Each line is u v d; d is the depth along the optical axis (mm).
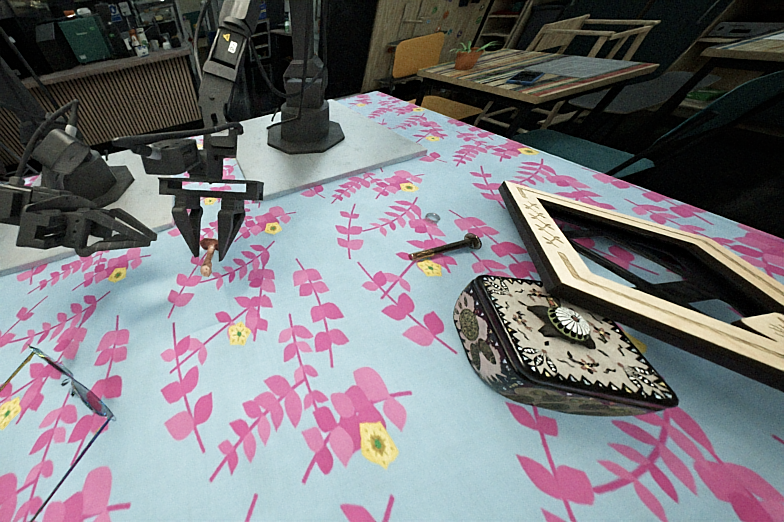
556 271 208
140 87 2401
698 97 1731
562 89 869
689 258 271
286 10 3415
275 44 3572
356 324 285
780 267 265
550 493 178
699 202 1246
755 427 187
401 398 230
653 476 177
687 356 223
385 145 545
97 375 284
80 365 295
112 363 292
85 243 272
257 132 698
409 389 234
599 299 189
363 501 188
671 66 1760
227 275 362
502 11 2666
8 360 313
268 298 325
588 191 382
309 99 554
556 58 1106
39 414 263
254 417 235
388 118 676
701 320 179
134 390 267
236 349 283
